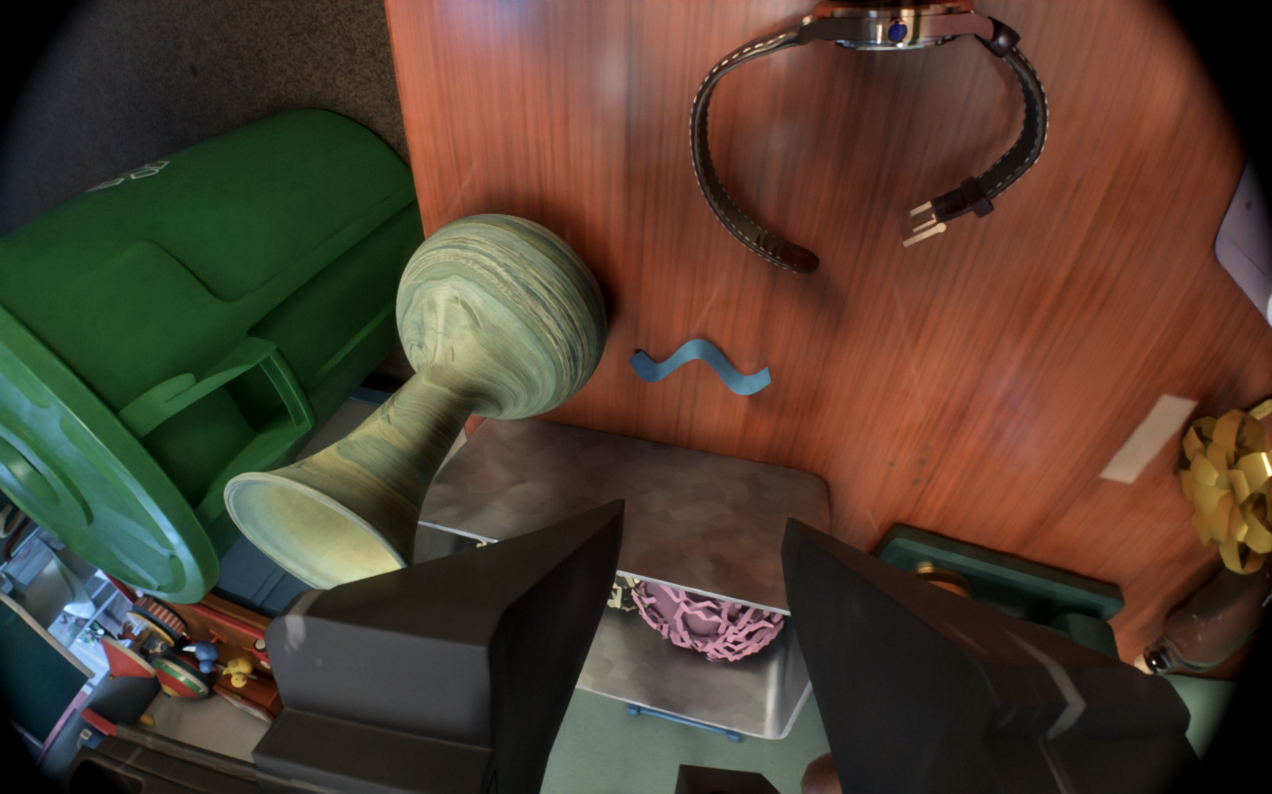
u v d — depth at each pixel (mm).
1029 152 155
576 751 1364
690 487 280
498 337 205
